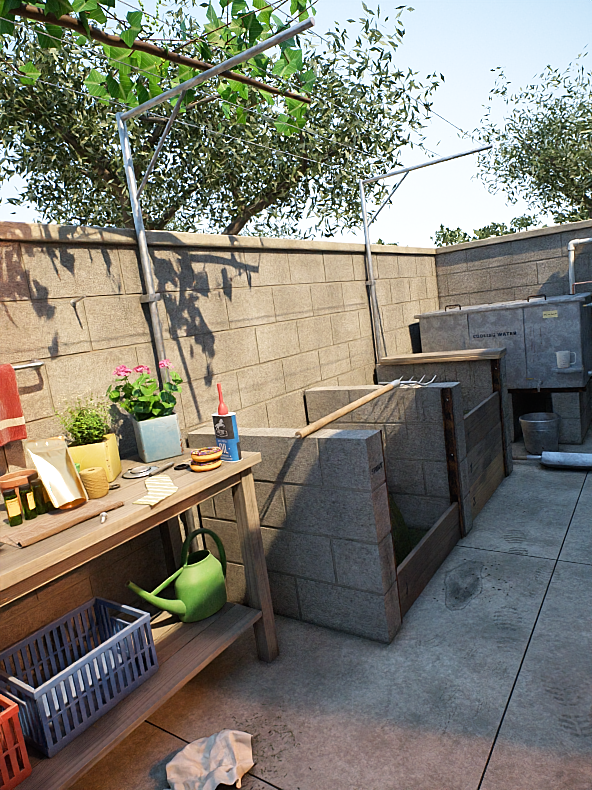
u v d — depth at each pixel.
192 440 2.361
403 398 2.812
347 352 3.645
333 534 2.025
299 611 2.212
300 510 2.093
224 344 2.623
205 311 2.516
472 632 1.997
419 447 2.818
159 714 1.791
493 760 1.448
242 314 2.739
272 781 1.475
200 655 1.723
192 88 1.946
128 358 2.150
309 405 3.164
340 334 3.571
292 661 1.971
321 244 3.353
